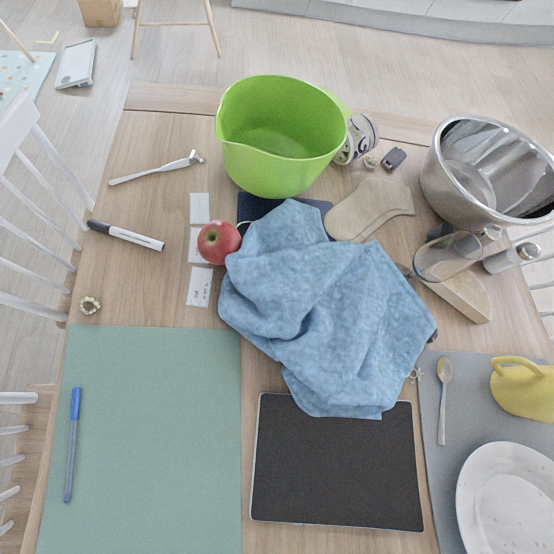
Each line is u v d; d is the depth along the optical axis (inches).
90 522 13.37
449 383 17.08
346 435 15.52
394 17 82.56
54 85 65.66
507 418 16.48
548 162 19.84
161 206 20.62
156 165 21.93
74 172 56.31
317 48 78.13
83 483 13.99
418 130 25.80
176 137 23.10
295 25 82.13
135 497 13.93
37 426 24.62
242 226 20.26
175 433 15.28
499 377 16.64
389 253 20.48
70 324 17.07
